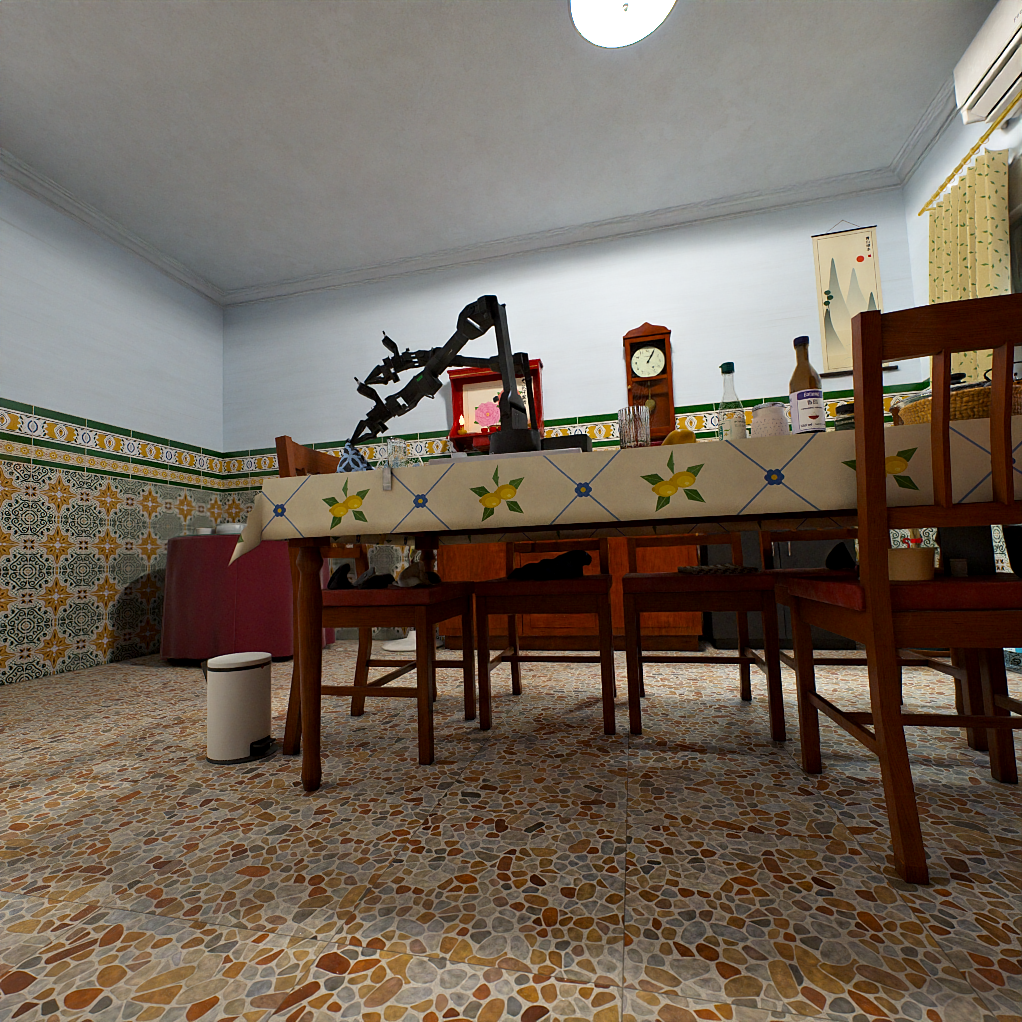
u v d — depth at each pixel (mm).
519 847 968
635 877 865
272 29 2116
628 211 3320
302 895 851
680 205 3280
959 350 841
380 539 1864
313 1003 640
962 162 2305
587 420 3428
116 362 3298
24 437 2763
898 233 3067
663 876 865
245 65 2263
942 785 1153
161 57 2214
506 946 722
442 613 1539
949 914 752
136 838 1054
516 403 1313
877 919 747
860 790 1144
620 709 1810
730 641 2844
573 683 2207
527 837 1002
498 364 1724
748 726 1586
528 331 3576
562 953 705
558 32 2171
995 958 670
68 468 2971
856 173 3046
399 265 3770
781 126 2697
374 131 2633
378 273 3857
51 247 2956
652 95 2486
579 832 1013
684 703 1853
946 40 2268
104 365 3220
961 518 853
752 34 2210
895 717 873
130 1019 627
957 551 1106
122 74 2283
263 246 3539
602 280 3476
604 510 1053
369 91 2409
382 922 780
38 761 1514
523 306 3597
